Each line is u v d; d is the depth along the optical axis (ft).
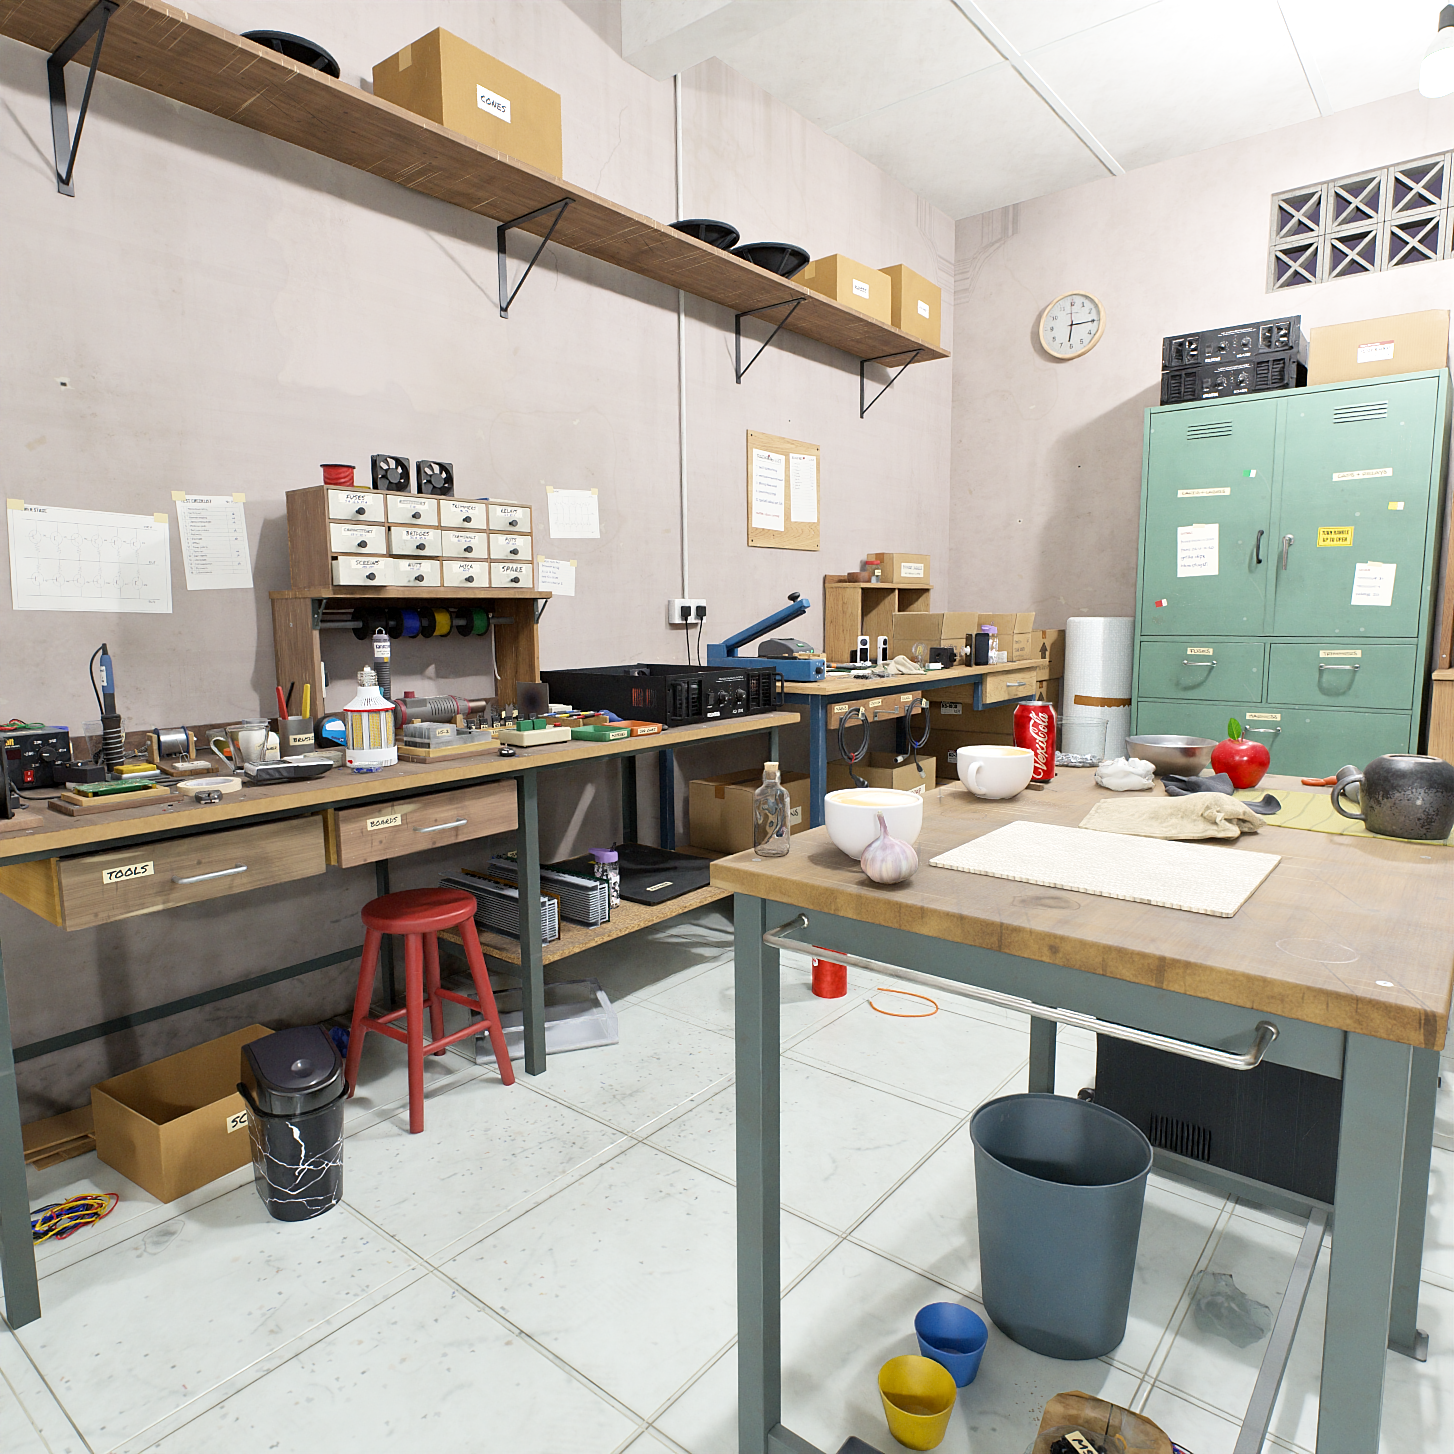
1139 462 15.208
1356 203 13.211
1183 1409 4.347
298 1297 5.120
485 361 9.416
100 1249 5.526
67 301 6.703
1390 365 11.910
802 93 12.526
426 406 8.947
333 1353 4.730
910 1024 8.388
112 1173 6.277
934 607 17.149
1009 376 16.381
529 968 7.419
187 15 6.130
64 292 6.686
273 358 7.828
